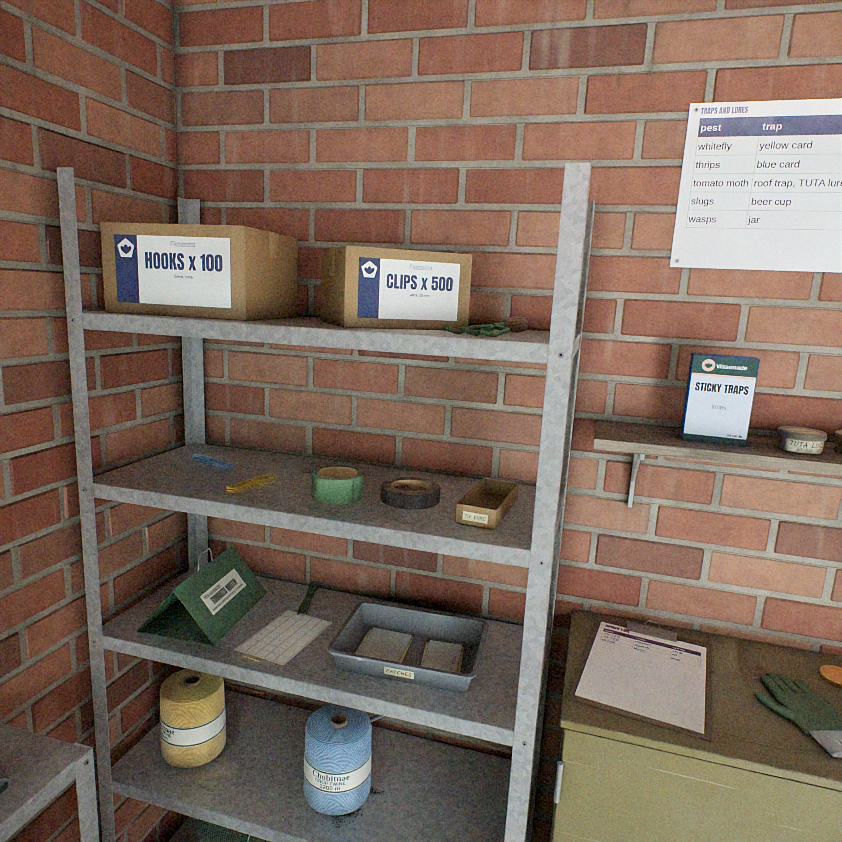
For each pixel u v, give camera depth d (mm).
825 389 1210
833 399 1210
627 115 1220
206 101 1457
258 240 1186
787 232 1177
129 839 1588
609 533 1382
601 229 1269
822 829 964
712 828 1014
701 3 1149
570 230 920
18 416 1156
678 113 1195
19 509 1177
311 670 1251
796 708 1085
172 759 1446
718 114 1173
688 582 1353
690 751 996
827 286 1176
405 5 1296
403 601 1559
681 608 1366
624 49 1198
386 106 1343
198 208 1500
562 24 1223
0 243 1088
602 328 1303
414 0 1289
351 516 1149
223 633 1359
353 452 1518
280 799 1383
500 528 1125
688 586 1353
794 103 1136
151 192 1425
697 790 1009
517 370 1372
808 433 1117
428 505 1211
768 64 1141
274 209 1460
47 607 1266
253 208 1476
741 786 987
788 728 1054
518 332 1224
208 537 1691
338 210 1416
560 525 1393
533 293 1332
